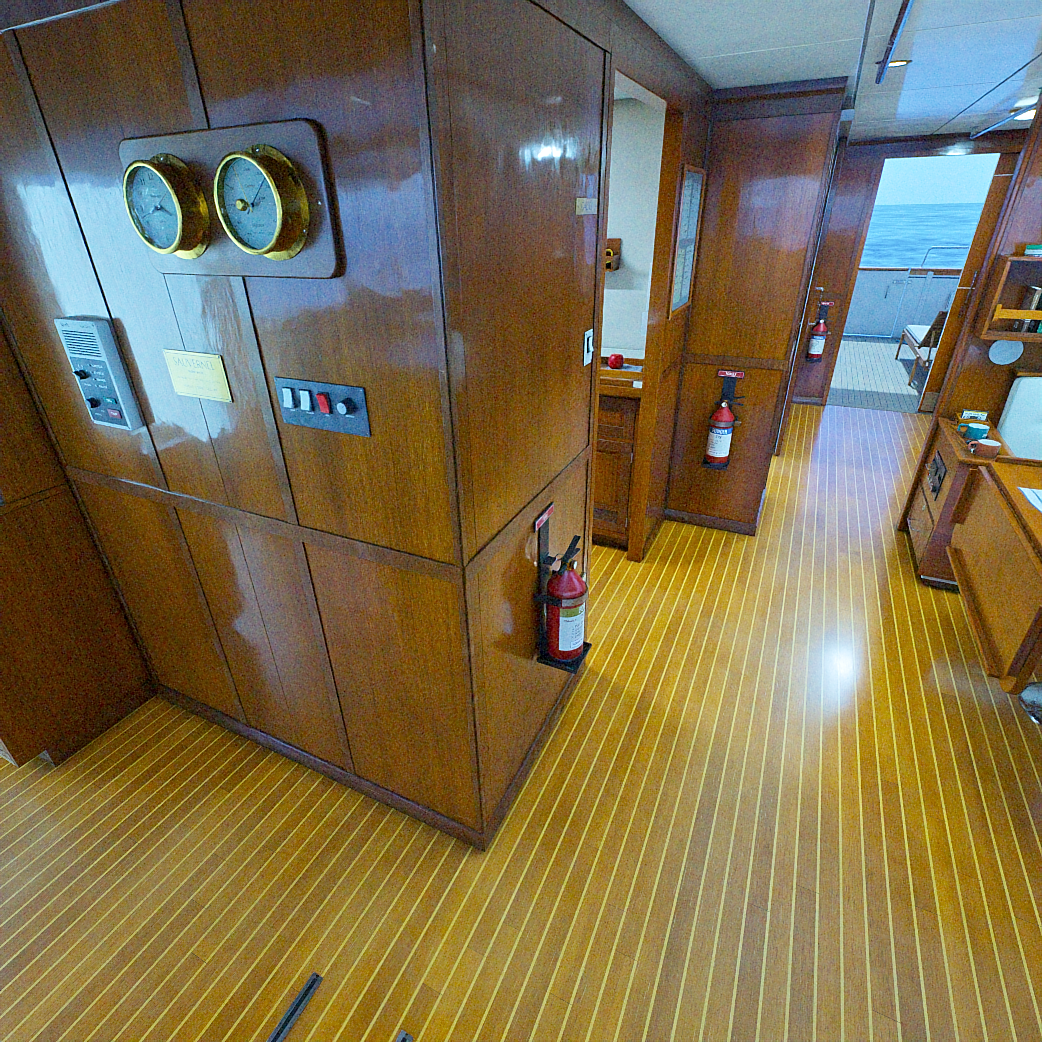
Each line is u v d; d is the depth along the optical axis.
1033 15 1.545
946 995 1.320
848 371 6.305
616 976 1.366
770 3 1.408
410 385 1.049
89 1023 1.307
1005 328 2.634
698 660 2.316
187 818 1.750
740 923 1.462
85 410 1.567
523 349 1.254
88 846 1.678
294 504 1.344
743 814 1.724
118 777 1.885
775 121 2.371
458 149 0.905
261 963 1.405
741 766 1.872
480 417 1.138
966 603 2.003
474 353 1.069
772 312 2.676
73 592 1.861
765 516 3.385
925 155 4.214
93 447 1.633
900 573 2.833
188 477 1.490
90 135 1.126
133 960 1.416
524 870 1.591
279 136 0.928
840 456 4.171
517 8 0.978
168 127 1.036
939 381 4.832
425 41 0.786
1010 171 4.111
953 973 1.357
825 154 2.347
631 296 2.921
